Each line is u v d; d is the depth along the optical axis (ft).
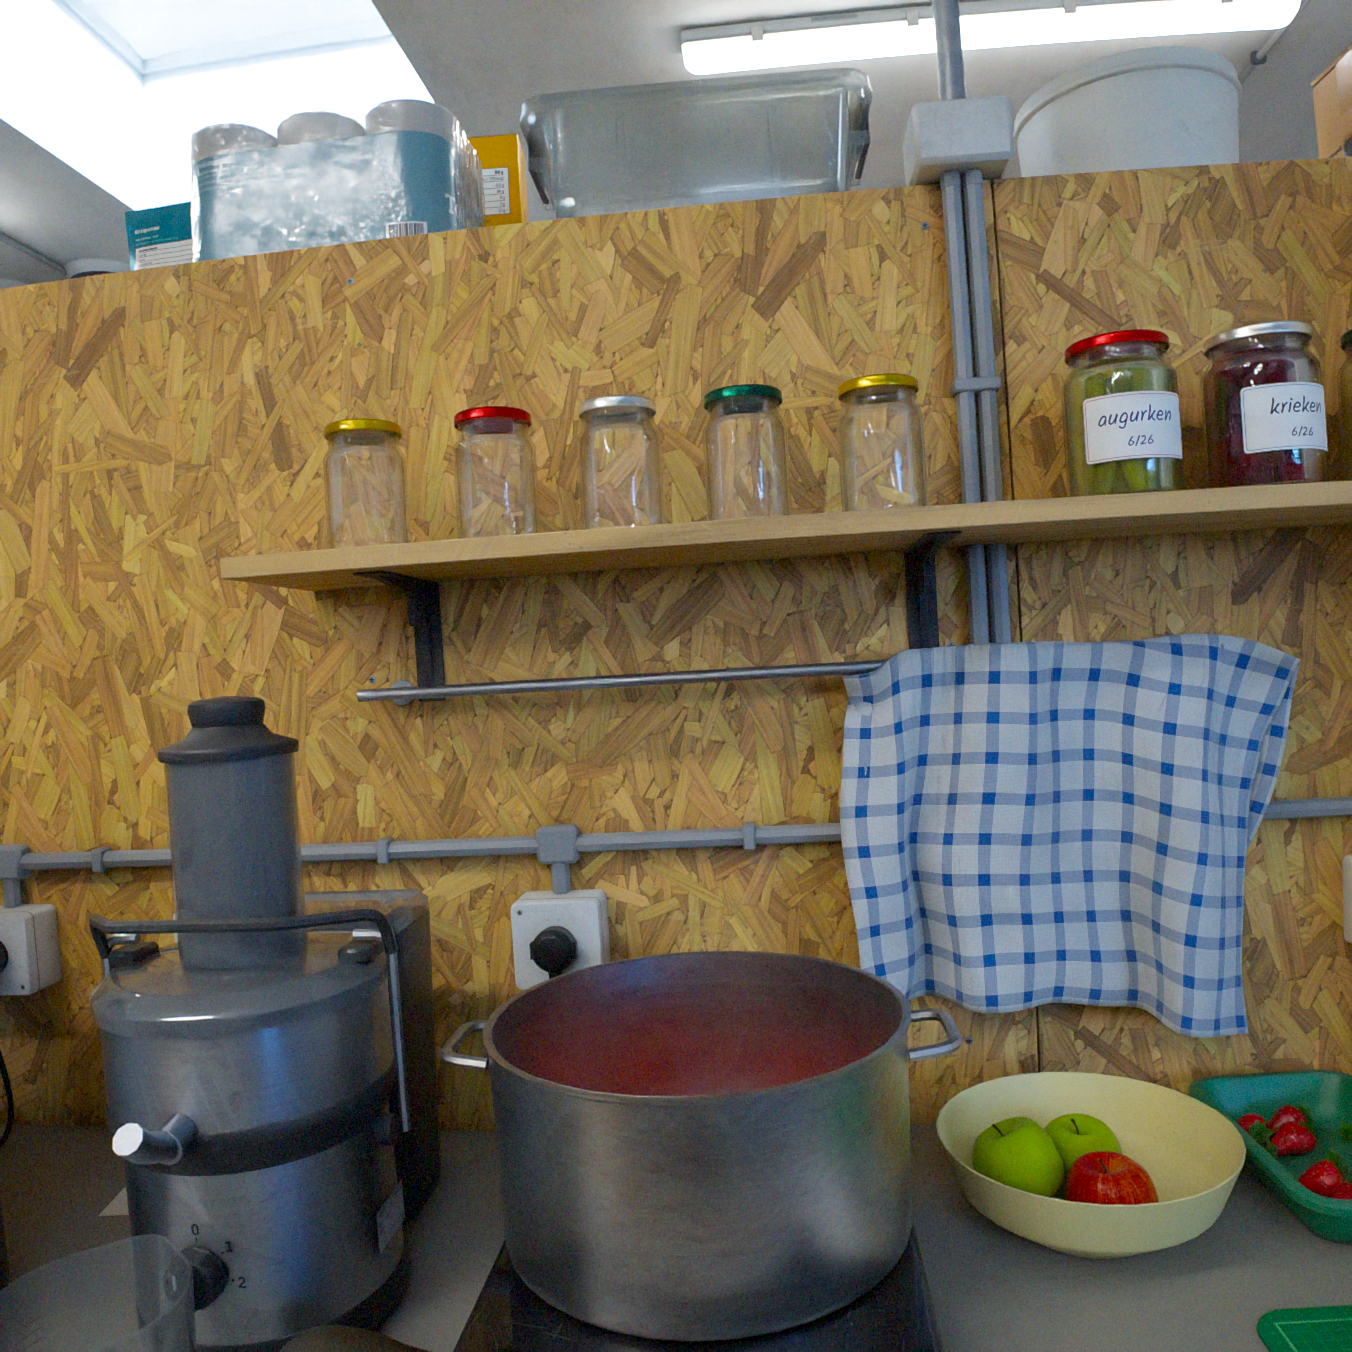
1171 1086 3.143
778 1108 1.895
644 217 3.224
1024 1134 2.543
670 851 3.271
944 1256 2.477
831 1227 1.947
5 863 3.413
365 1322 2.234
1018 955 2.939
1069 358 2.917
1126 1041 3.153
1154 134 3.602
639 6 6.164
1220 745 2.948
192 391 3.380
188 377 3.380
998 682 2.921
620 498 3.255
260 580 2.900
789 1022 2.739
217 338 3.367
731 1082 2.804
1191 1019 2.817
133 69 8.351
